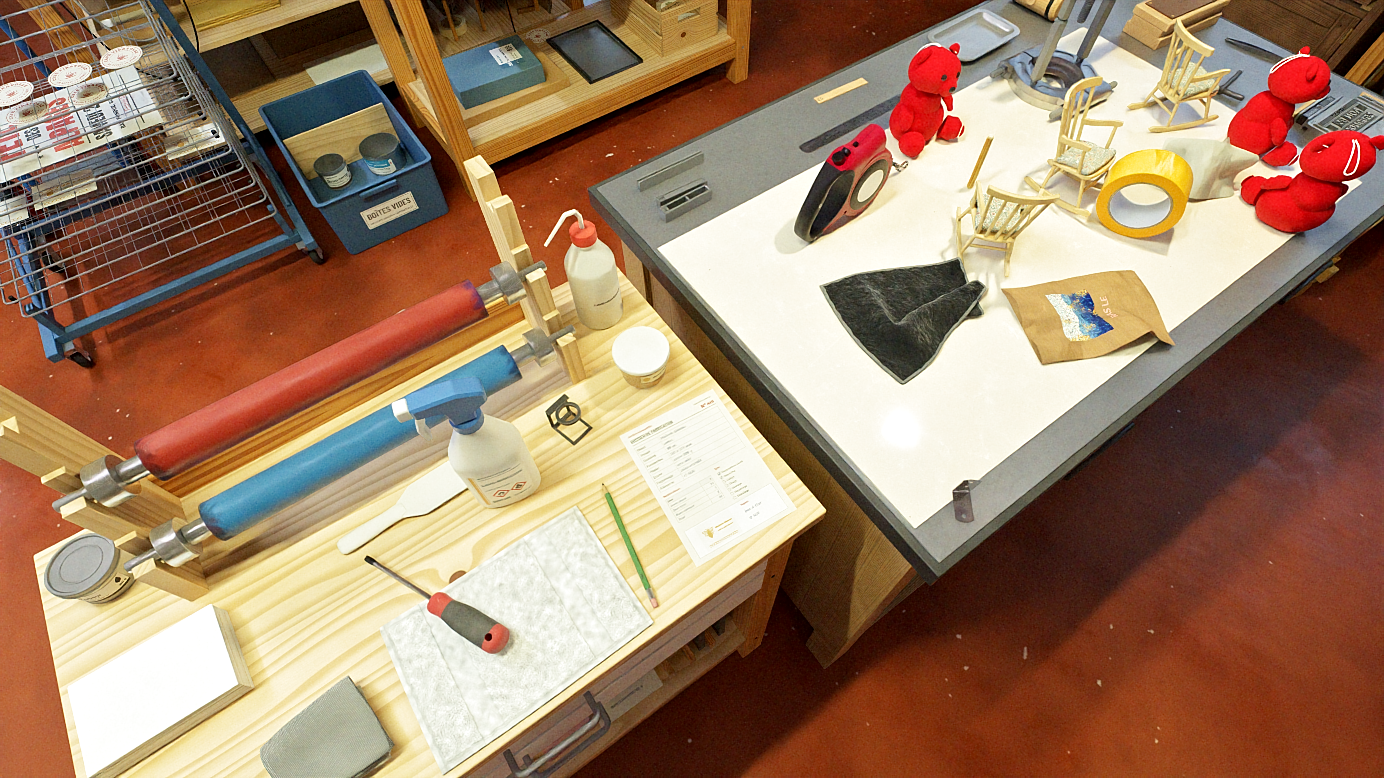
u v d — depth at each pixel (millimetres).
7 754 1484
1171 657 1572
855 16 2970
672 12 2404
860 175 980
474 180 788
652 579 812
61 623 790
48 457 665
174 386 1984
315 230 2312
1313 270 1009
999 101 1217
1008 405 885
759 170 1130
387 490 875
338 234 2163
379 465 894
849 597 1158
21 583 1682
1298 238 1041
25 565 1706
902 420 875
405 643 772
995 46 1280
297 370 743
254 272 2214
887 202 1084
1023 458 848
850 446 856
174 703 715
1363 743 1476
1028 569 1682
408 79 2437
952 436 862
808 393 897
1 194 2142
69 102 1649
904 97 1111
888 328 923
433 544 837
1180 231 1046
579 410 884
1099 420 876
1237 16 2294
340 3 2268
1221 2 1293
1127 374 913
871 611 1102
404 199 2207
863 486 832
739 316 966
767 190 1105
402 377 953
